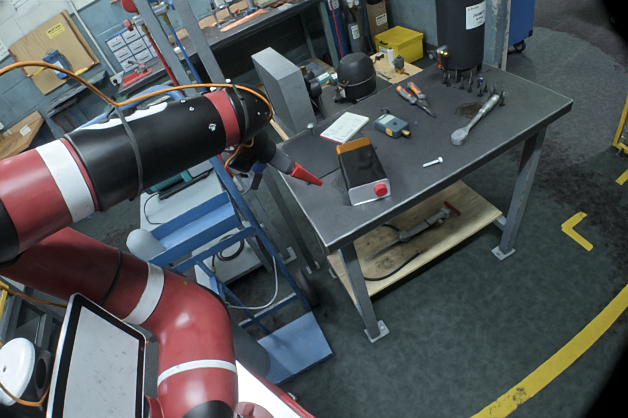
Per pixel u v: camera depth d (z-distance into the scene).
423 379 1.231
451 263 1.536
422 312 1.420
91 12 2.376
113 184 0.321
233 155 0.618
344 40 3.064
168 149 0.363
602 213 1.424
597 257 1.298
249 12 2.598
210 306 0.566
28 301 1.806
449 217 1.489
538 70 2.358
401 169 0.897
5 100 2.442
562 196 1.570
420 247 1.430
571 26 2.679
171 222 1.154
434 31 2.756
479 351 1.231
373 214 0.817
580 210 1.481
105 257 0.465
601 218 1.410
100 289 0.448
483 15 0.932
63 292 0.425
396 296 1.511
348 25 2.896
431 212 1.540
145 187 0.366
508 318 1.277
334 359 1.398
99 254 0.460
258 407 0.735
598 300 1.178
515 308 1.294
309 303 1.626
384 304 1.503
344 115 1.151
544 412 0.996
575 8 2.911
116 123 0.336
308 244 1.889
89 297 0.443
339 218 0.843
